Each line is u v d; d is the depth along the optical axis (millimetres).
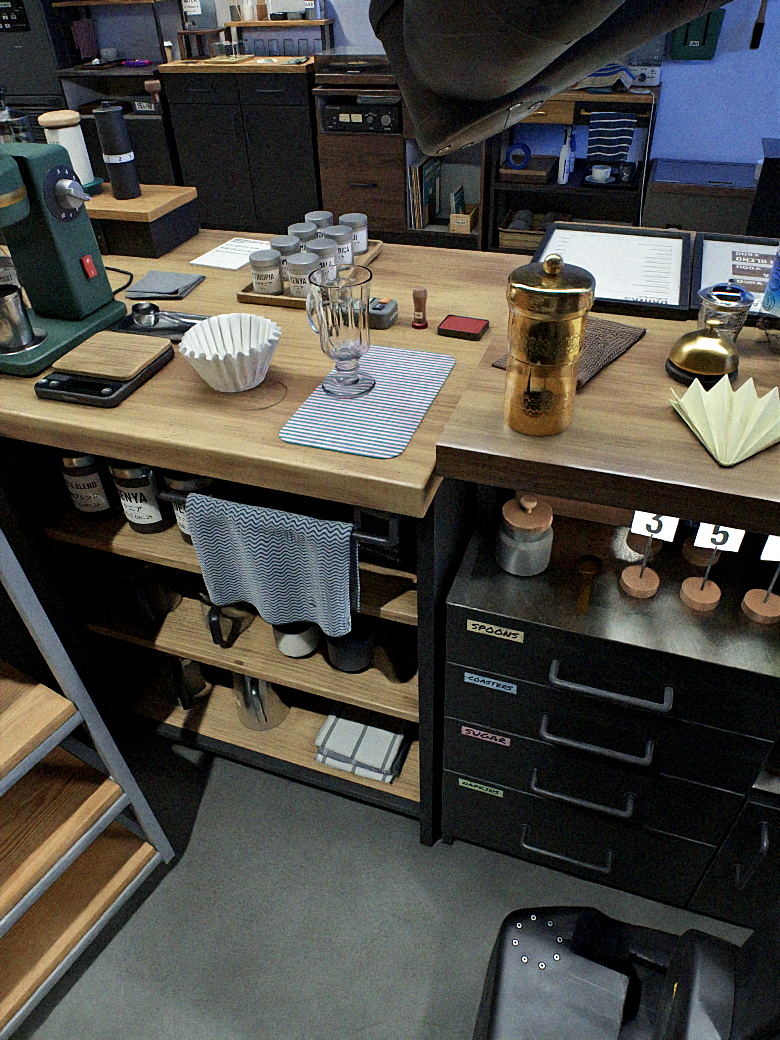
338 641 1228
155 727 1456
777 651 836
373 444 827
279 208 4000
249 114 3728
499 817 1203
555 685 889
